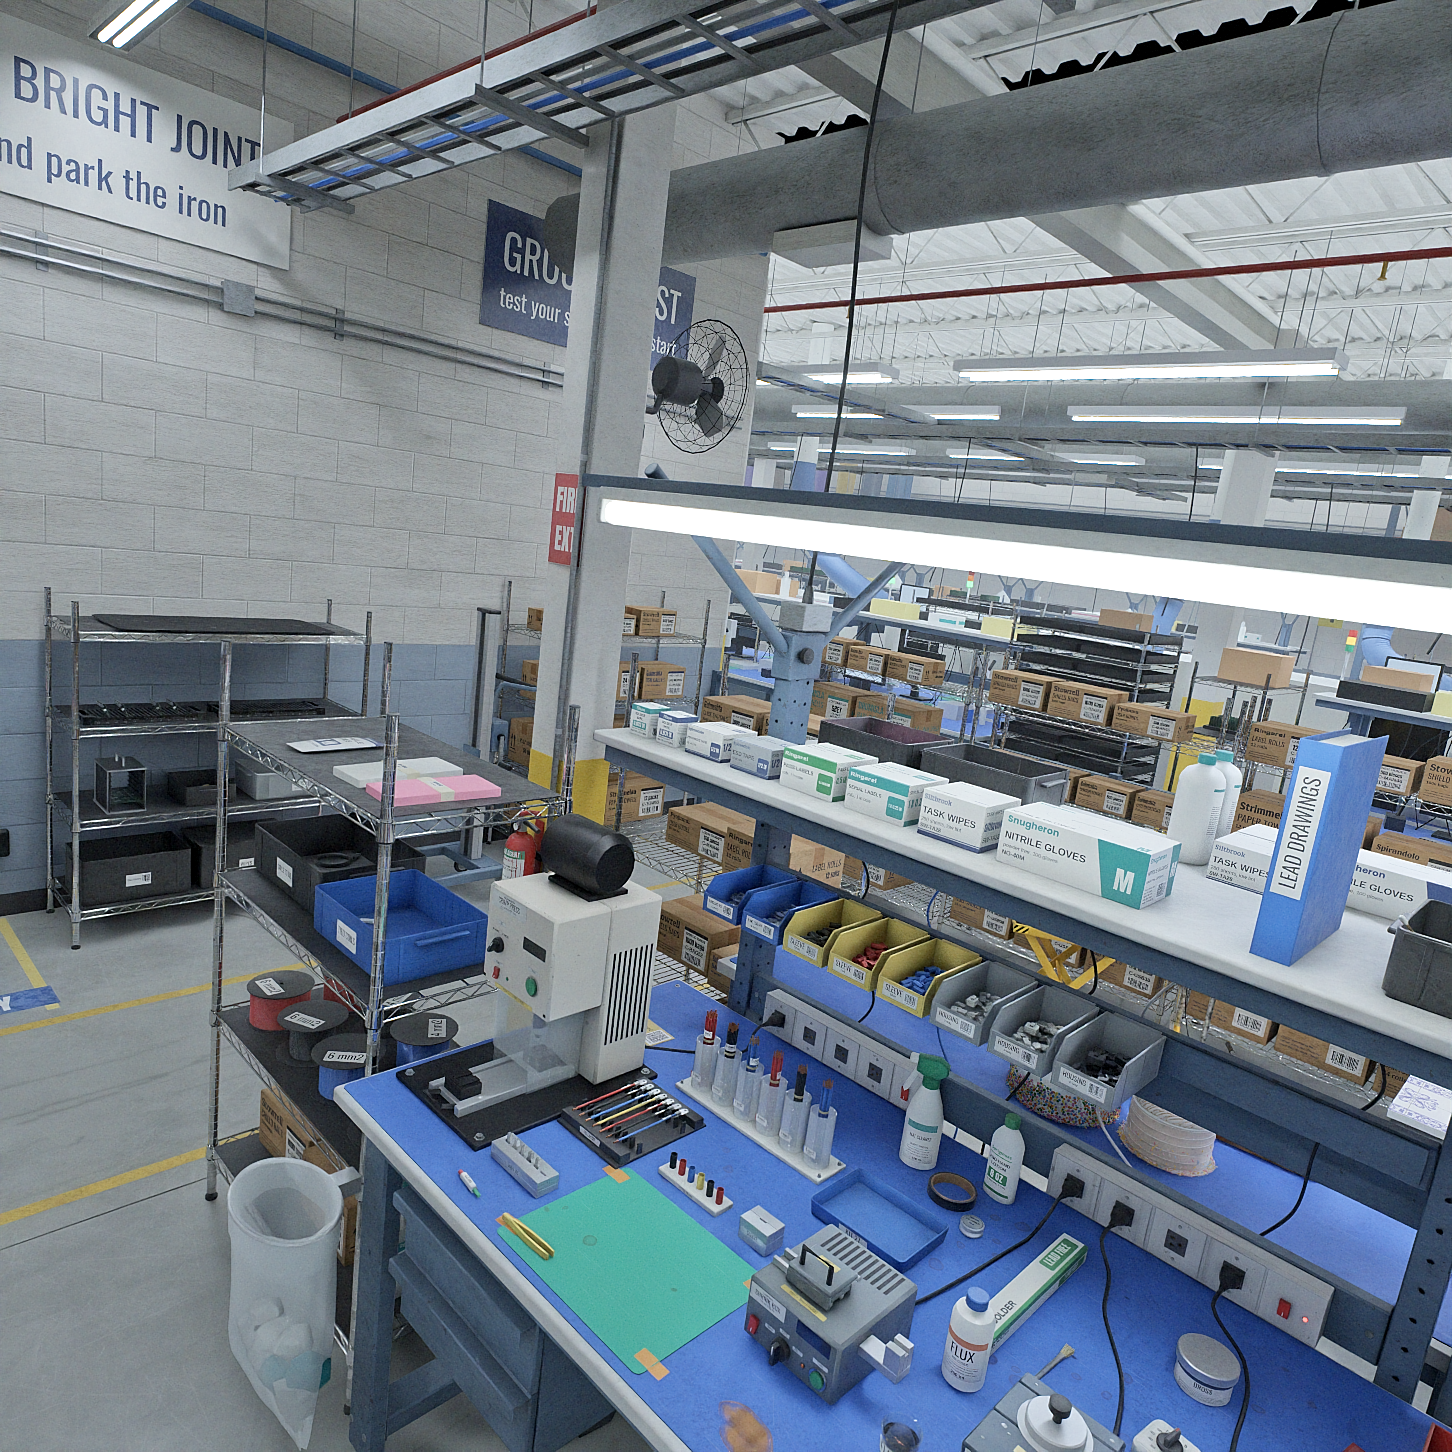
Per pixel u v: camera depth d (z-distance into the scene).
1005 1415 1.272
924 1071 1.884
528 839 3.405
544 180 5.369
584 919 1.895
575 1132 1.870
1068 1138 1.873
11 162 3.784
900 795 1.714
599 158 3.072
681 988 2.525
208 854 4.455
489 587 5.686
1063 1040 1.686
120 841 4.438
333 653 5.120
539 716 3.448
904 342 12.018
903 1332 1.455
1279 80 2.742
